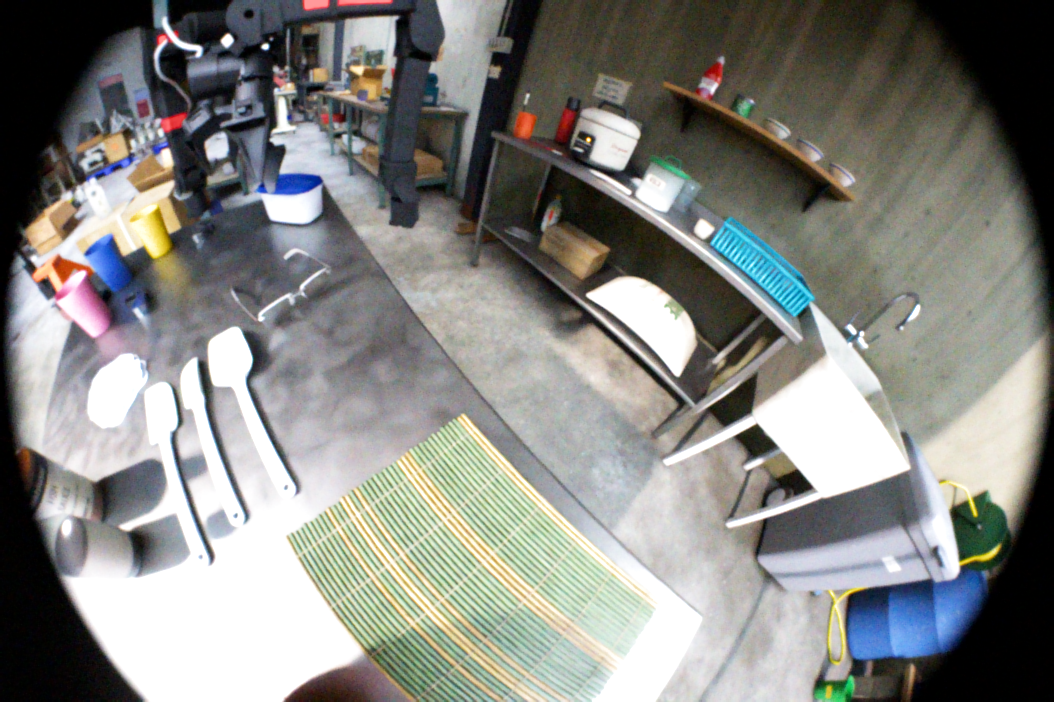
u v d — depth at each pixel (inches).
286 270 14.26
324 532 7.26
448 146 81.36
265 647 3.66
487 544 8.93
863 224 22.81
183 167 10.57
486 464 10.95
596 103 44.89
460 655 5.93
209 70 4.36
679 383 41.60
